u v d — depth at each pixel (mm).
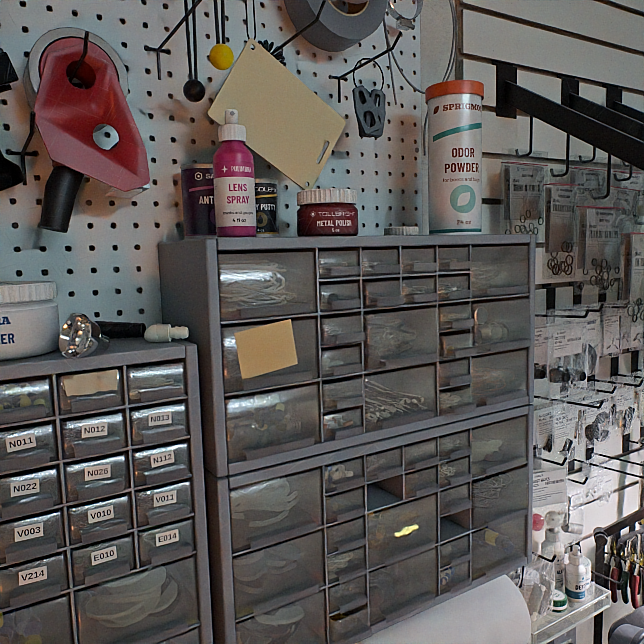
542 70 1047
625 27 1157
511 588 872
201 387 613
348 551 726
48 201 584
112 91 594
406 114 887
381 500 734
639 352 1277
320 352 651
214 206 676
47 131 564
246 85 651
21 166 620
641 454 1314
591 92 1118
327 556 678
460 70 947
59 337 529
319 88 805
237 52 739
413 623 788
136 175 610
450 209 789
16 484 500
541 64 1038
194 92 658
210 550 633
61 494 523
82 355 514
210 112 632
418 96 897
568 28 1068
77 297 662
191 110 714
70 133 575
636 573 1176
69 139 575
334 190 659
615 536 1280
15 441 497
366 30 763
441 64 942
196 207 673
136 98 679
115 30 661
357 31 756
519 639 848
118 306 687
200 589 596
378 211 874
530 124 958
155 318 711
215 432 592
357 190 851
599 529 1182
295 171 692
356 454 687
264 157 670
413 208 909
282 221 791
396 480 742
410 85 825
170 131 702
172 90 700
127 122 603
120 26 663
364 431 693
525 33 1010
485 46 963
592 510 1231
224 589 611
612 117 1012
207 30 716
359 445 692
